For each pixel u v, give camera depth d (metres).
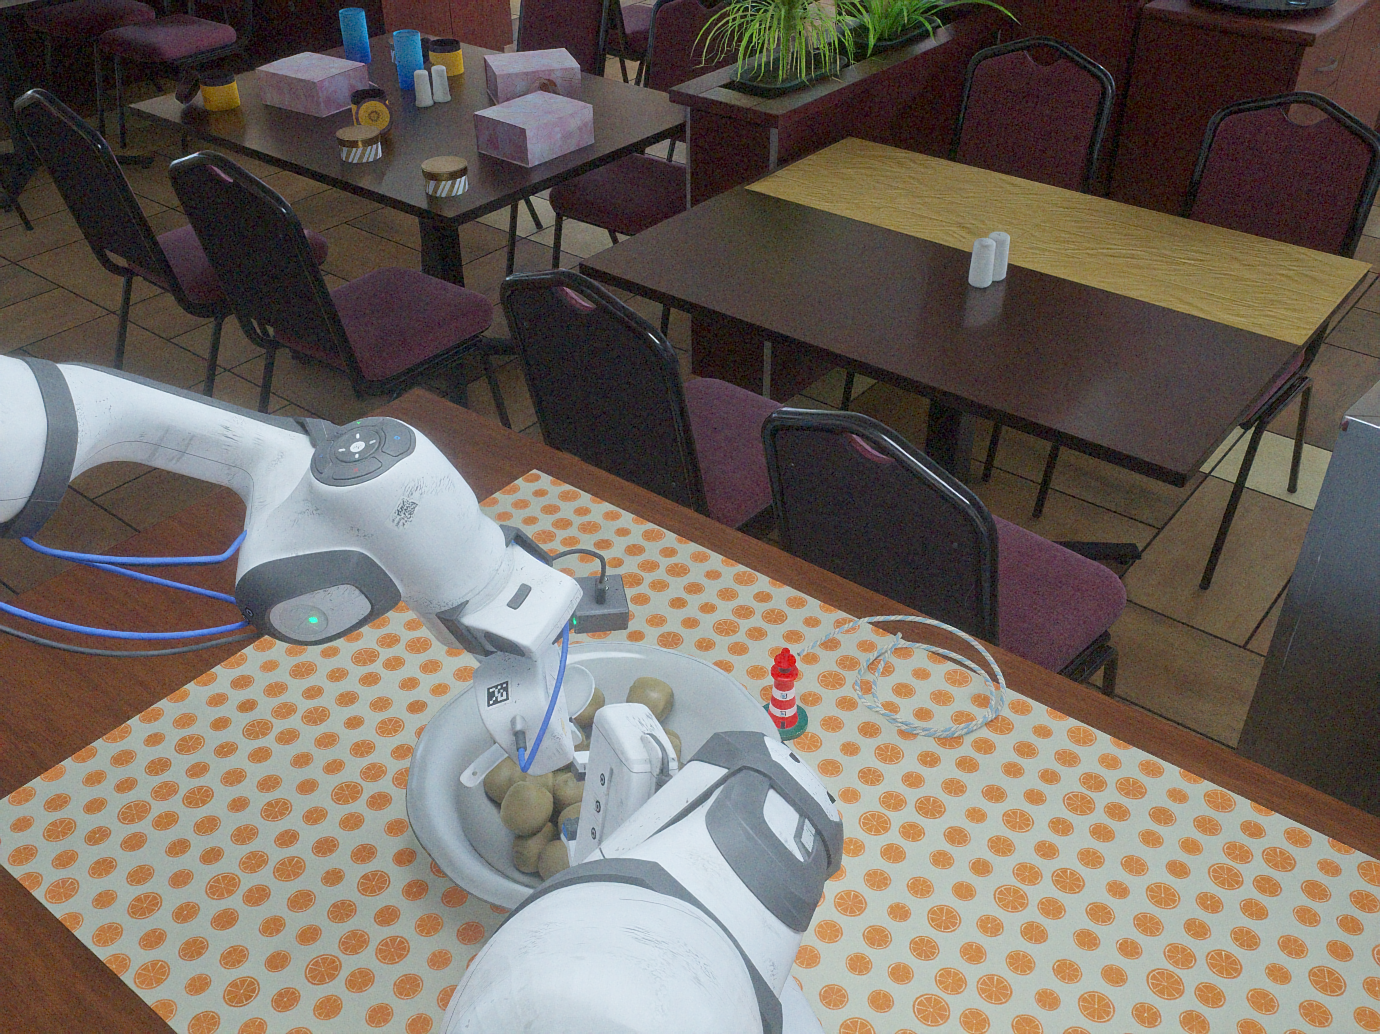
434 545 0.883
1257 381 2.166
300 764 1.416
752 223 2.731
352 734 1.453
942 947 1.219
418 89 3.355
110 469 3.340
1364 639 1.890
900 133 3.511
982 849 1.314
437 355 2.990
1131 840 1.323
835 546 1.928
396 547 0.875
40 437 0.797
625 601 0.998
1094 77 3.163
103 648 1.580
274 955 1.215
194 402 0.926
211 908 1.260
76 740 1.452
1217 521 3.125
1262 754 2.102
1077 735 1.446
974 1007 1.166
